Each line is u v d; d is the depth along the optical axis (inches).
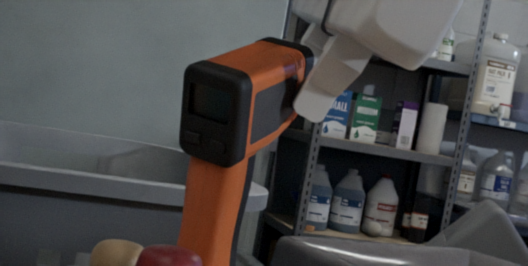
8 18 52.95
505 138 159.95
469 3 156.46
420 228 140.50
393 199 141.97
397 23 12.84
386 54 13.20
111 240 15.63
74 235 27.70
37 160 54.49
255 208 29.88
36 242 27.38
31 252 27.42
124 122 56.04
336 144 131.05
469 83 137.44
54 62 54.16
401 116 136.32
